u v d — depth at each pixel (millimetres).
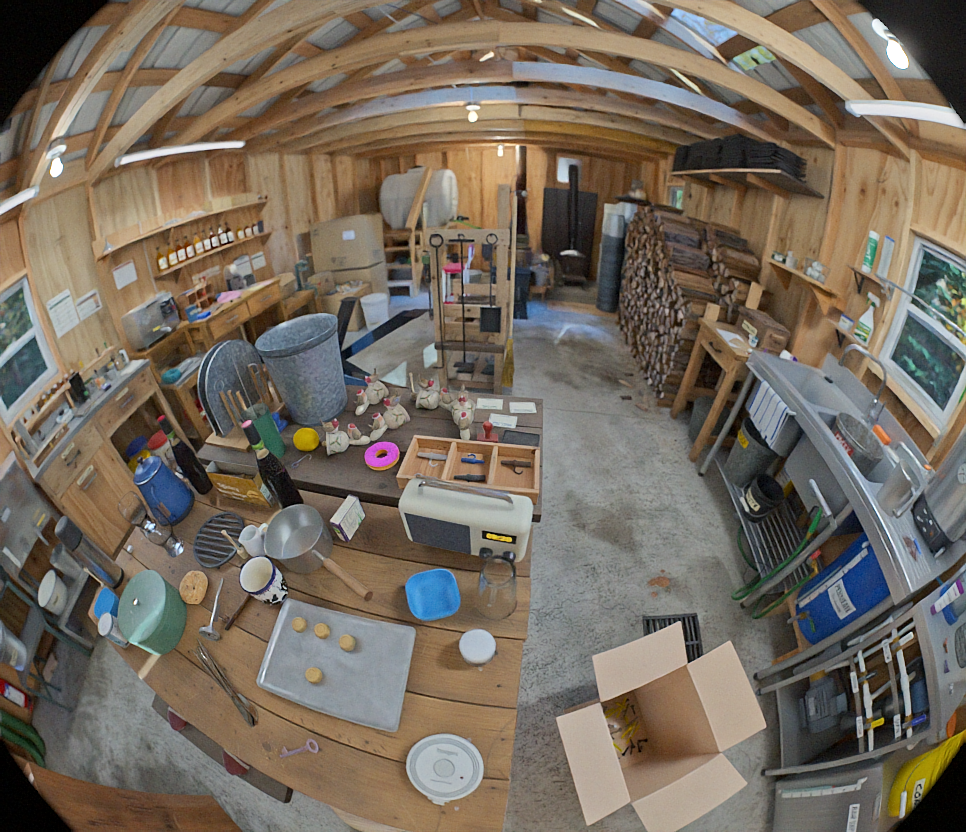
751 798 405
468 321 2456
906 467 430
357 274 3542
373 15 1052
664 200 3314
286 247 3190
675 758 576
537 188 4607
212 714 334
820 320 1242
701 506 1647
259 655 465
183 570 572
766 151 996
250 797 482
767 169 1045
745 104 1063
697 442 1863
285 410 1147
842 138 479
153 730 514
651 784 459
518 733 866
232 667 429
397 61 1978
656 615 1198
